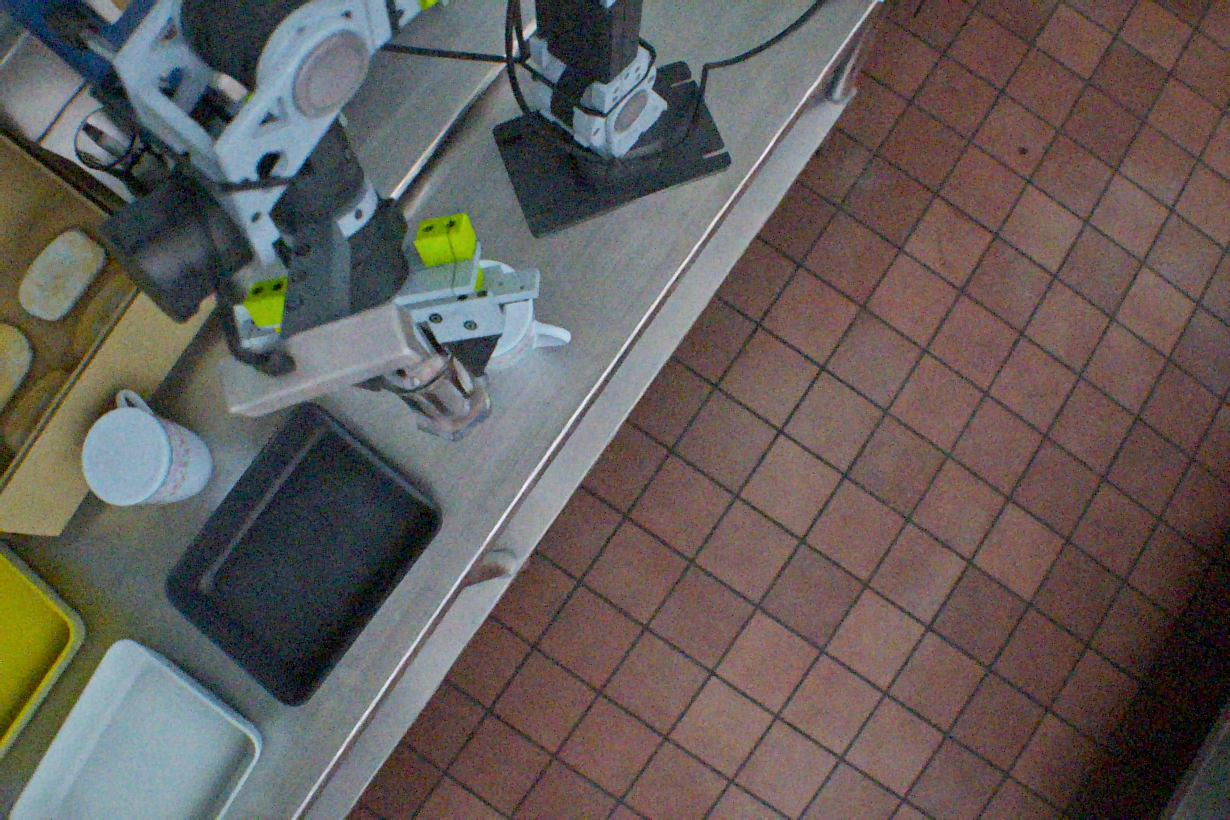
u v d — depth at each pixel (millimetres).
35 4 569
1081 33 1806
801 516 1673
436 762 1616
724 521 1673
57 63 792
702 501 1678
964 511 1672
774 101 829
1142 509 1670
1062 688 1626
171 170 364
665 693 1632
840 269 1735
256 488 763
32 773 750
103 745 749
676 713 1627
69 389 676
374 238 451
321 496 779
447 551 776
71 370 791
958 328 1719
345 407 793
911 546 1664
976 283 1730
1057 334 1716
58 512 740
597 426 1455
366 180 451
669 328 1475
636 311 803
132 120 332
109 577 774
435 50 606
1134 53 1800
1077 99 1784
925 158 1766
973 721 1620
